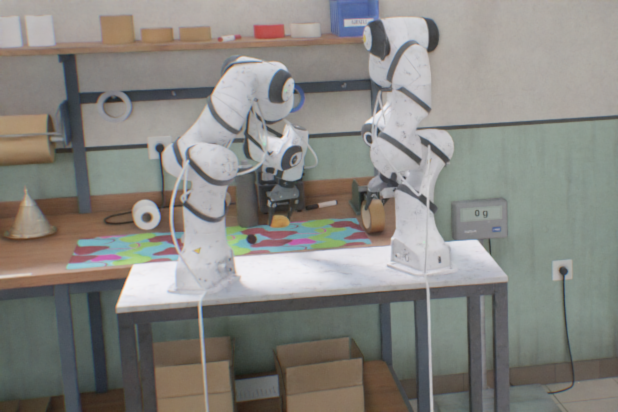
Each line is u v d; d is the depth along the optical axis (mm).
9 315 3976
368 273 2982
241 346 4183
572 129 4291
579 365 4505
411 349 4335
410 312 4302
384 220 3443
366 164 4142
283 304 2831
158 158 3964
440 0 4075
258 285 2902
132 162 3956
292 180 3515
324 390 3620
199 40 3722
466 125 4195
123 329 2772
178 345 3740
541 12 4167
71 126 3834
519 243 4342
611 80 4284
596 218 4391
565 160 4311
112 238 3516
